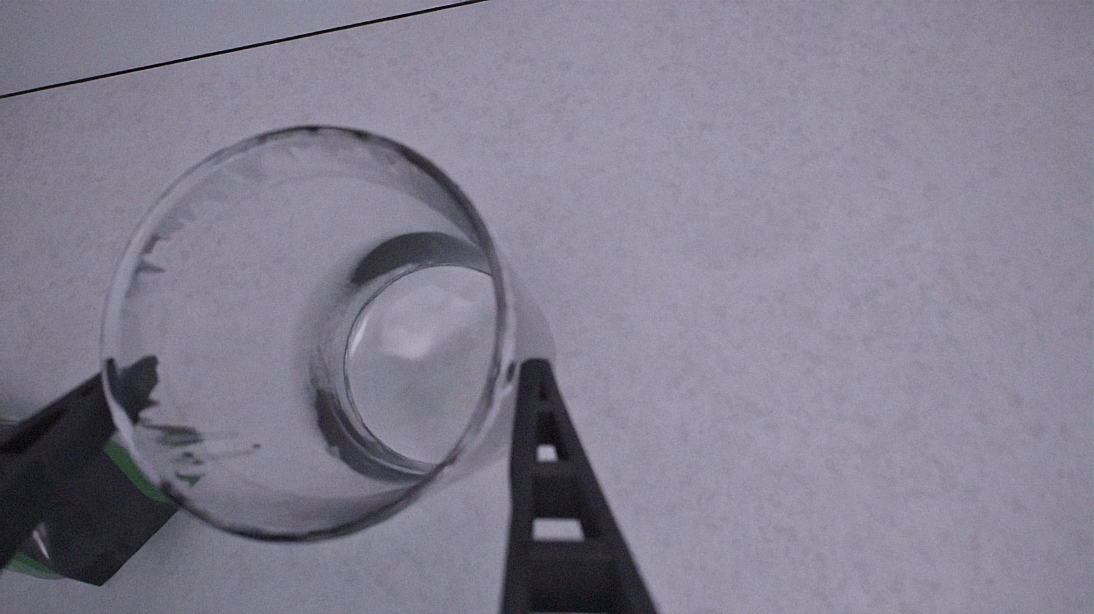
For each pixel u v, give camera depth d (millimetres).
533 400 114
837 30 321
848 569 237
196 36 360
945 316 264
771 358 268
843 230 283
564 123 323
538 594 88
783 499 248
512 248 302
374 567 259
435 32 356
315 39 366
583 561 84
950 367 257
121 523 253
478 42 349
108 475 257
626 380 273
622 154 312
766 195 294
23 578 277
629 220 299
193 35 360
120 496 258
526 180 314
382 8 358
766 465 253
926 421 251
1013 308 262
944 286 269
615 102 323
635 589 79
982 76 301
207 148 348
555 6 351
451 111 335
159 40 360
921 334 263
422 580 255
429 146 329
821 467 250
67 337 317
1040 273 266
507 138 324
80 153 359
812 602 235
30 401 307
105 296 323
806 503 247
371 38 360
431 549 259
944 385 255
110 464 259
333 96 349
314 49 363
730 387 266
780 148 302
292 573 263
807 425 257
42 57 362
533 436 105
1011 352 256
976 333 260
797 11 328
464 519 261
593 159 313
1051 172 280
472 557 256
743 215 292
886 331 266
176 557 271
